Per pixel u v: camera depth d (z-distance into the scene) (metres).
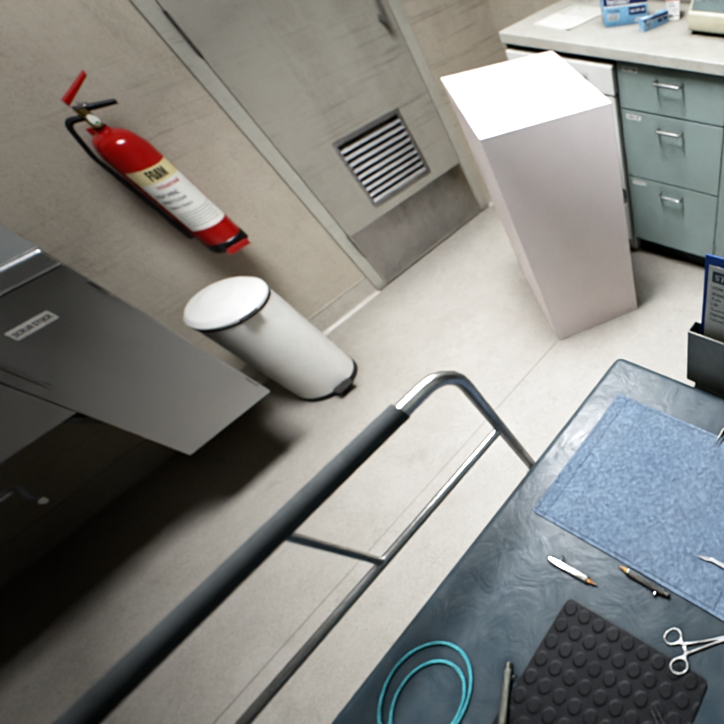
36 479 1.455
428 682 0.607
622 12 1.572
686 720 0.564
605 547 0.694
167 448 1.732
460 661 0.620
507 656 0.620
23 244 0.964
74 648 1.357
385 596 1.392
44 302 0.995
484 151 1.214
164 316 1.564
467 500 1.561
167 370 1.236
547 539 0.711
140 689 1.283
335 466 0.488
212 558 1.494
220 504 1.608
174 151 1.419
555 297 1.758
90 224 1.330
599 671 0.600
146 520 1.588
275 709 1.236
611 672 0.598
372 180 2.001
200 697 1.263
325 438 1.746
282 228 1.765
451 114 2.187
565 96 1.310
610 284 1.845
